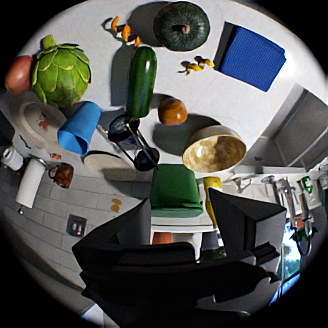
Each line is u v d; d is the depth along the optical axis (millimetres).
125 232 69
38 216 431
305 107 366
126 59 172
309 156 484
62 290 229
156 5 100
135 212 91
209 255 487
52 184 537
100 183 568
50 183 538
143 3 96
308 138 372
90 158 409
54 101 134
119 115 275
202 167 349
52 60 96
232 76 177
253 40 118
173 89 221
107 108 258
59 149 359
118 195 543
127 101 204
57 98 130
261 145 585
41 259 316
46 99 124
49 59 92
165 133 321
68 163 478
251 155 545
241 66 159
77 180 565
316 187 573
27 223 394
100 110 254
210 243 499
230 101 231
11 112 200
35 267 279
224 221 83
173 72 193
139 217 93
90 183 563
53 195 506
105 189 554
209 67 180
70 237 414
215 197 100
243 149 268
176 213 364
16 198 326
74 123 191
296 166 525
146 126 303
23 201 344
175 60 175
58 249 370
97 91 221
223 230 86
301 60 114
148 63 148
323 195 489
